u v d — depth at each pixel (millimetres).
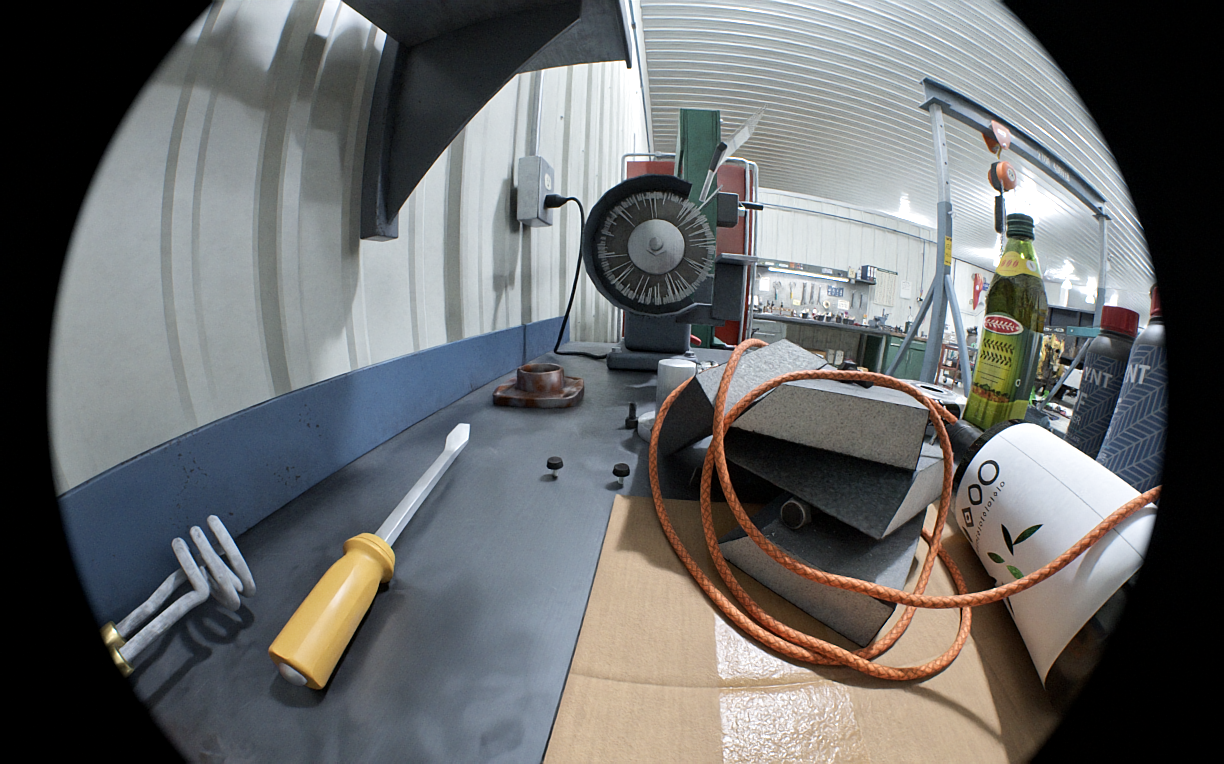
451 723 66
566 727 68
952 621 77
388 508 169
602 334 1597
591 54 223
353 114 182
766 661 87
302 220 175
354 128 189
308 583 103
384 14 120
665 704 76
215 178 93
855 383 159
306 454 170
